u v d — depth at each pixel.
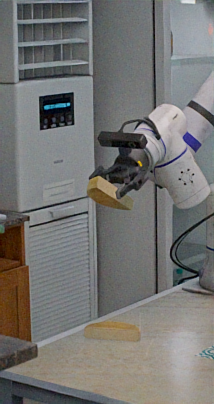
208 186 2.734
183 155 2.680
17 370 2.366
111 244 4.737
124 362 2.409
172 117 2.684
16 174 4.239
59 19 4.390
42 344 2.556
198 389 2.229
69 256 4.545
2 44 4.179
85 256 4.630
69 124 4.448
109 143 2.568
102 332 2.574
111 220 4.716
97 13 4.588
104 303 4.816
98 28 4.597
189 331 2.626
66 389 2.266
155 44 4.422
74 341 2.566
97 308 4.722
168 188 2.719
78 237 4.572
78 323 4.629
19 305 4.149
